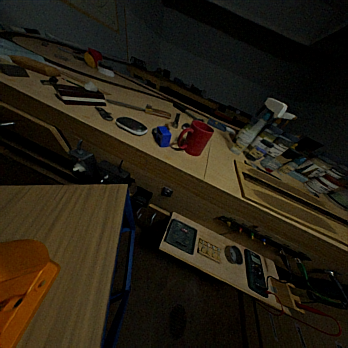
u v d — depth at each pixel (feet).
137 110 1.481
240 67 6.689
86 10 3.431
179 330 2.177
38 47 2.063
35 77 1.165
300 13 3.698
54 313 0.517
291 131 5.721
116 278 2.382
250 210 0.935
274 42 5.679
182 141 1.266
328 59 5.476
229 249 1.337
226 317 2.524
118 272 2.455
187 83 8.107
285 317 1.840
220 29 5.987
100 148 1.088
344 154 3.344
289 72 6.173
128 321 2.055
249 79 6.905
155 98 2.320
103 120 1.014
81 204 0.871
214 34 6.174
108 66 2.288
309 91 5.916
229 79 7.175
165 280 2.619
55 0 2.855
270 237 1.119
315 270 1.283
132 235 2.708
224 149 1.543
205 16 5.867
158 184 1.179
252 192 0.934
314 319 1.573
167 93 9.102
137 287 2.392
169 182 1.076
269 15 3.913
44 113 1.010
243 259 1.414
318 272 1.291
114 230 0.823
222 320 2.469
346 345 1.292
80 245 0.706
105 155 1.148
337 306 1.038
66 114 0.910
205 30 6.187
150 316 2.179
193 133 0.938
